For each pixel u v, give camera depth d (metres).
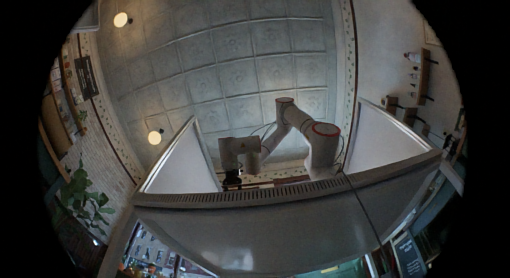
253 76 2.286
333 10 1.579
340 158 2.855
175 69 2.158
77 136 1.529
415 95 0.786
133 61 1.978
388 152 0.913
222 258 0.842
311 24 1.776
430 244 0.448
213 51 2.045
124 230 0.397
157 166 0.732
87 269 0.919
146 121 2.655
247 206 0.464
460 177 0.230
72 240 0.922
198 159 1.386
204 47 1.999
